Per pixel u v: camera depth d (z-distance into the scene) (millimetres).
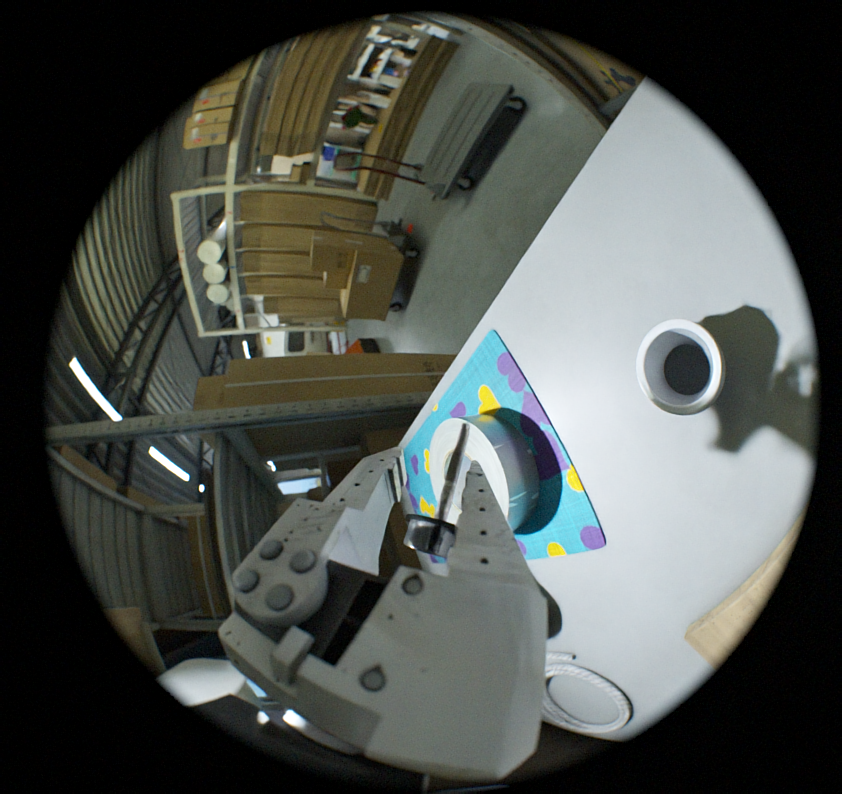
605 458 159
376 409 824
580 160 655
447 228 1599
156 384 2765
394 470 99
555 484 199
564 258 170
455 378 324
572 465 184
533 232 991
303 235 2907
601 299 150
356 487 84
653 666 77
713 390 56
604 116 330
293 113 1300
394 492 101
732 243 54
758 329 55
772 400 50
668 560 104
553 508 200
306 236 2945
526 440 227
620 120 76
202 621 828
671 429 114
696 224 72
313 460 1214
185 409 3866
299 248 3055
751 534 52
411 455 473
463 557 54
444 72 1165
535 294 203
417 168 1397
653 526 120
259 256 2872
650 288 115
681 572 92
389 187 2494
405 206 2191
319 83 1065
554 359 195
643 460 132
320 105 1333
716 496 82
